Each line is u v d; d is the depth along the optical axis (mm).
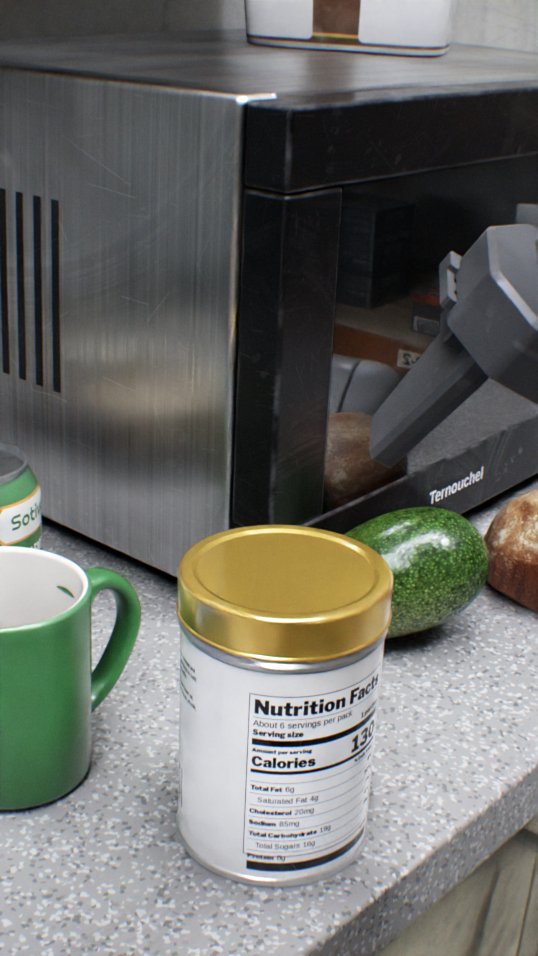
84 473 776
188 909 510
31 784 557
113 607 740
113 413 744
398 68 803
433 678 684
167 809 571
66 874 526
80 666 556
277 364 652
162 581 772
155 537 749
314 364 673
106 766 598
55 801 571
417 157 690
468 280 383
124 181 686
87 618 555
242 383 671
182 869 533
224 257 655
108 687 615
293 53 873
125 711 642
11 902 507
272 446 669
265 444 672
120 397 736
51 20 1059
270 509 683
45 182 728
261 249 637
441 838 560
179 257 675
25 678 534
